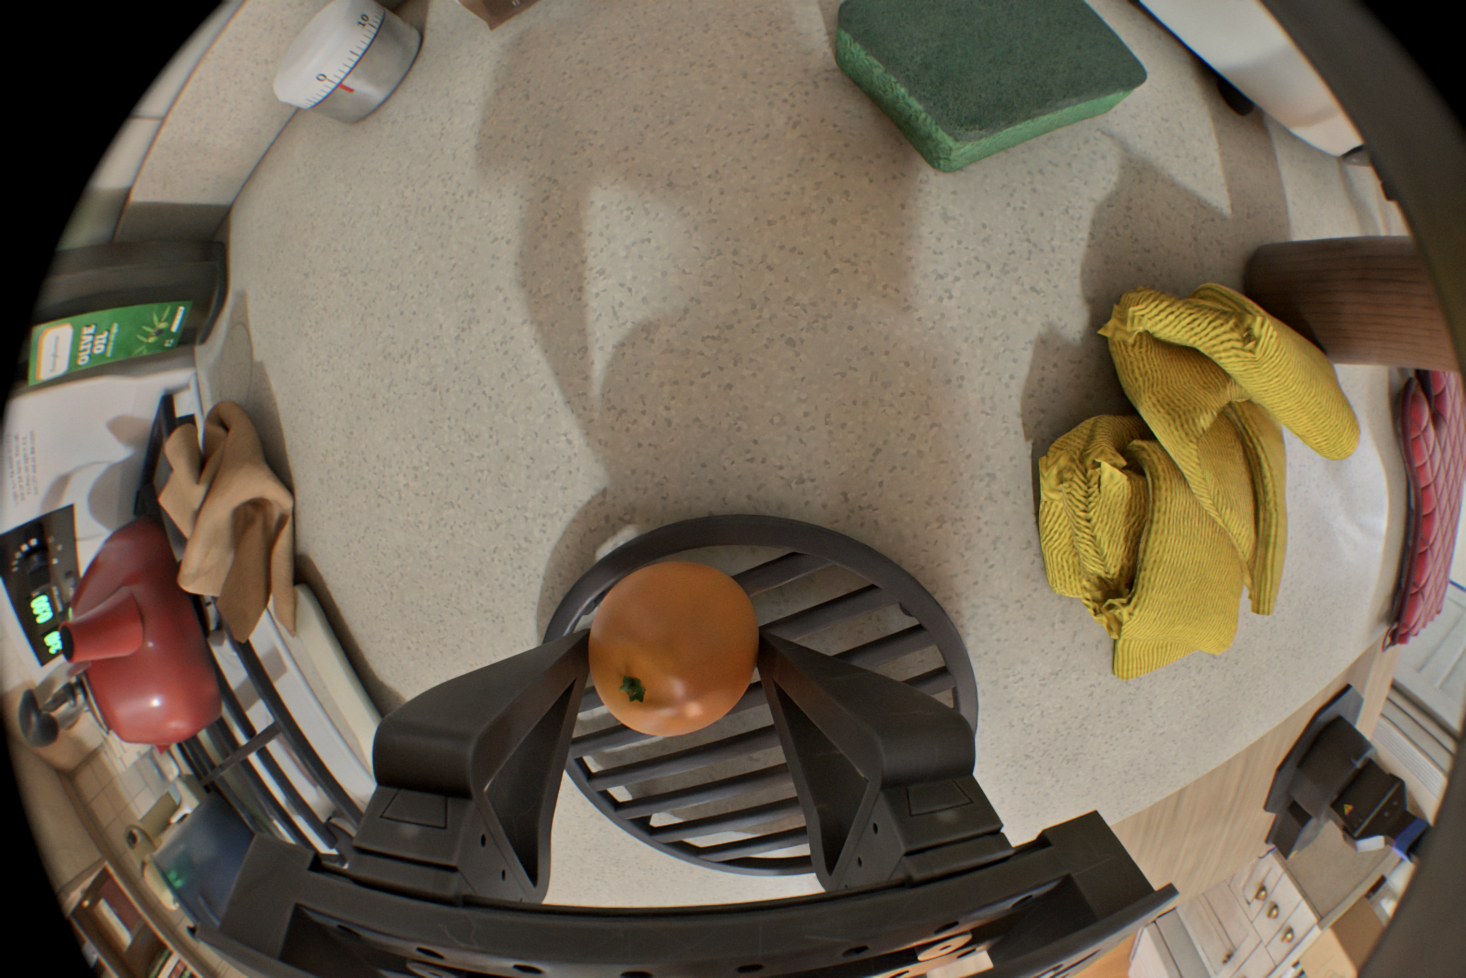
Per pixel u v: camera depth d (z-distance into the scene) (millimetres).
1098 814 71
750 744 176
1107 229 120
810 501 161
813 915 54
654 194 124
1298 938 625
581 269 133
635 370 146
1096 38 66
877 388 147
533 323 140
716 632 114
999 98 83
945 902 56
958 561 166
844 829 100
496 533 168
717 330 141
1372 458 133
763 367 145
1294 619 170
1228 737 197
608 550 169
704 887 240
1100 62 71
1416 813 471
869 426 151
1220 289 97
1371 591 161
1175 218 113
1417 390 95
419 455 157
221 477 115
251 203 95
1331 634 172
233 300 118
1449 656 552
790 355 144
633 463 158
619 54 100
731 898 243
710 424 152
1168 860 402
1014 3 65
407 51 75
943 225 126
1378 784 229
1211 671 181
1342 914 504
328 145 95
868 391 147
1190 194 107
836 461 156
